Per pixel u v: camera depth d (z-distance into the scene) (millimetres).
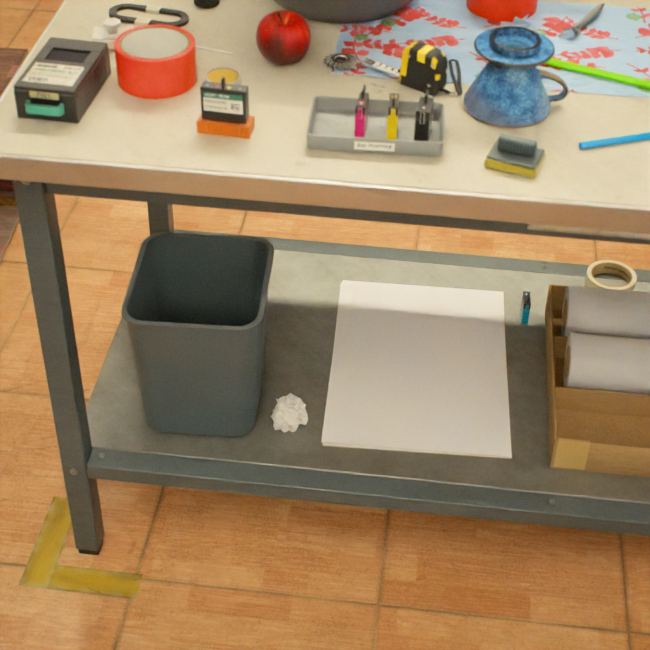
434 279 2258
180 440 1923
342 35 1742
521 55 1513
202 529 2069
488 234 2752
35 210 1577
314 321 2157
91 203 2816
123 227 2745
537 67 1680
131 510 2098
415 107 1561
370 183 1449
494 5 1773
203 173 1462
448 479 1870
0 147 1494
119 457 1893
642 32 1768
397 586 1984
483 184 1452
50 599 1950
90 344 2432
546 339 2114
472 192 1440
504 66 1506
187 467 1879
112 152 1490
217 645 1889
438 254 2320
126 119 1552
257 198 1475
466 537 2067
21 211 1581
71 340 1741
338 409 1979
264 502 2119
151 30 1634
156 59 1563
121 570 1998
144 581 1982
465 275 2270
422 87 1613
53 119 1541
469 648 1894
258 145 1510
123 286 2579
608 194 1441
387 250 2326
